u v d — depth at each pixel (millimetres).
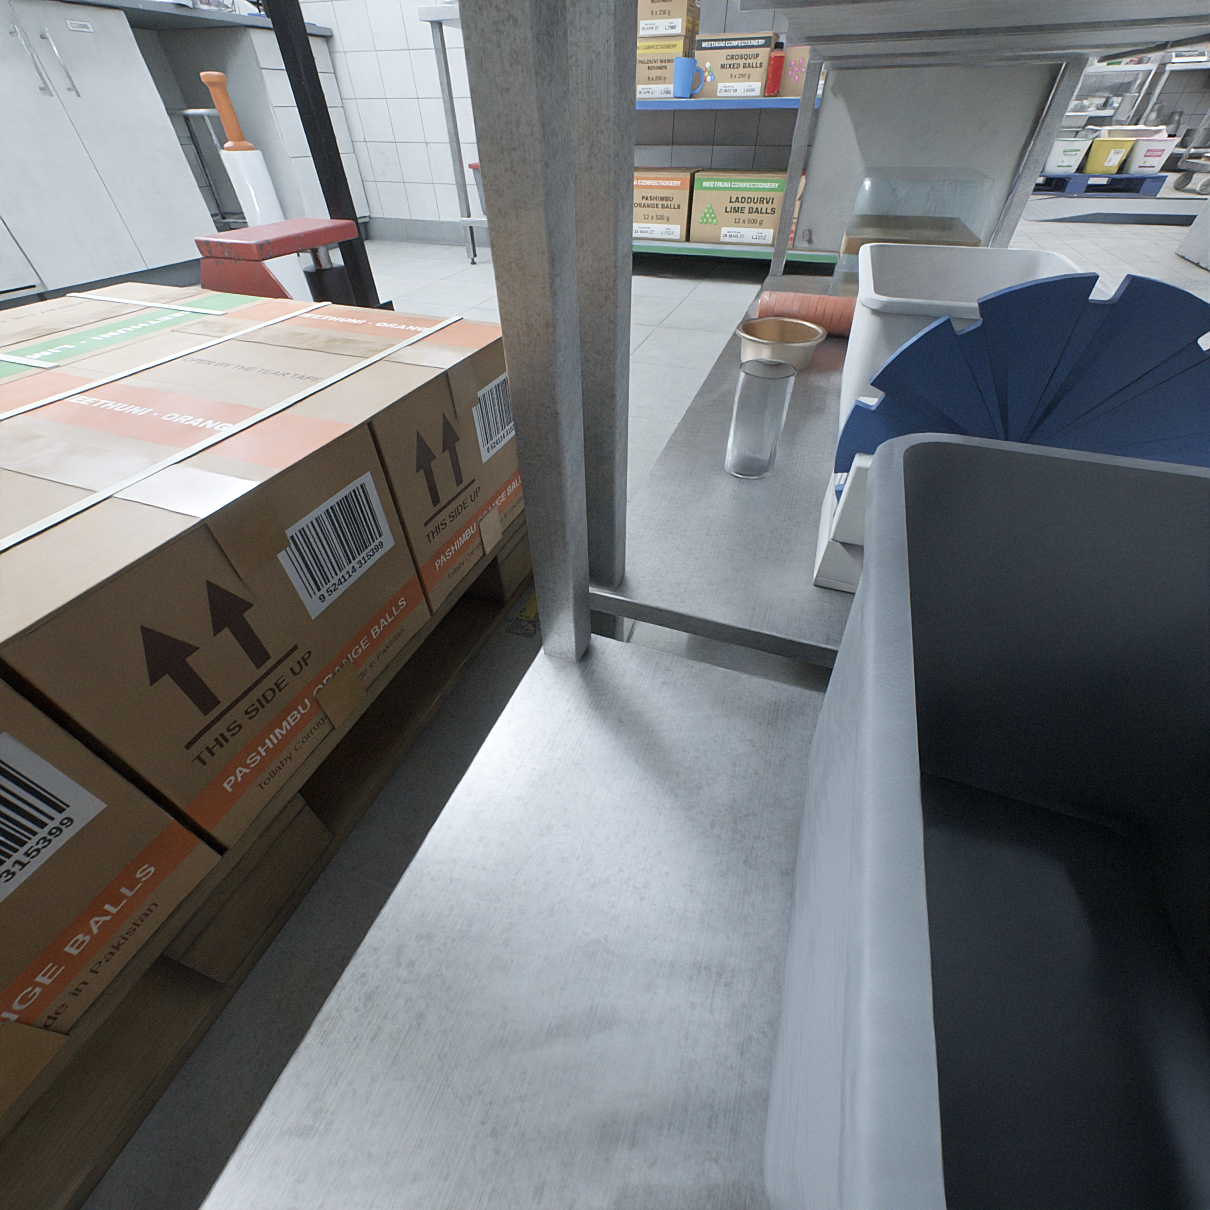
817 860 277
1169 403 416
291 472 418
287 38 811
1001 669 357
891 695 165
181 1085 445
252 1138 280
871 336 703
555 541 422
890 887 125
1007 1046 303
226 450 432
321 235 877
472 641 783
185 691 376
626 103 333
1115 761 368
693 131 2521
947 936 343
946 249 898
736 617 562
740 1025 312
